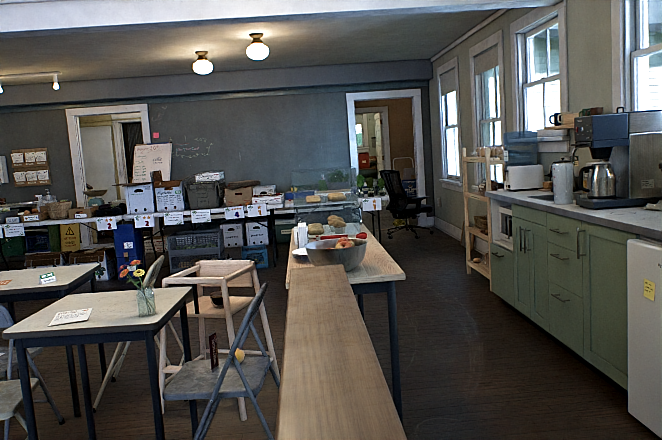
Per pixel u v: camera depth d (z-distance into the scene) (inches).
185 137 350.09
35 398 134.49
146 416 121.13
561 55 173.47
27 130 344.57
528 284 154.10
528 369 131.91
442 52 311.20
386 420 23.57
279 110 351.34
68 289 123.30
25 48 232.82
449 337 157.14
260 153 353.69
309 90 350.09
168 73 328.19
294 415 24.58
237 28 224.01
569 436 101.48
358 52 301.04
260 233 336.30
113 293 107.50
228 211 263.40
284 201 284.15
